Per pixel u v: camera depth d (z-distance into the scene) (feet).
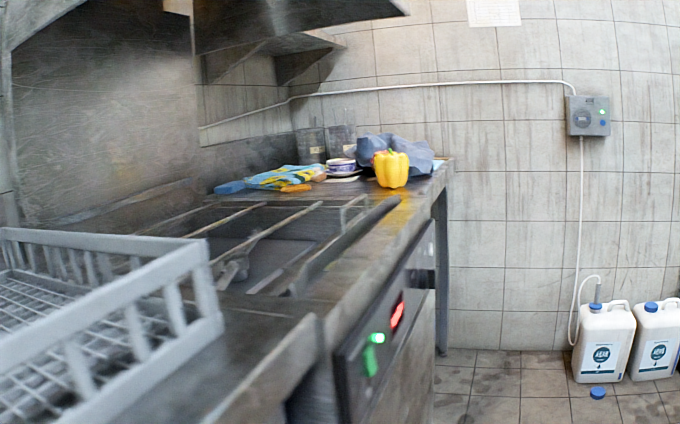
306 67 5.487
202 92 4.223
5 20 1.899
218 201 3.858
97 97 2.691
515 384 4.932
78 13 2.398
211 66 4.204
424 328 3.057
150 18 3.108
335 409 1.509
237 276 2.782
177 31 3.448
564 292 5.274
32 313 1.440
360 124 5.769
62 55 2.335
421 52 5.232
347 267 1.898
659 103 4.209
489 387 4.979
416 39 5.209
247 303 1.592
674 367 4.058
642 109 4.329
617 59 4.304
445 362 5.721
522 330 5.617
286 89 5.944
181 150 3.628
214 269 3.055
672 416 3.437
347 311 1.617
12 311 1.423
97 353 1.128
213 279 2.851
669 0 3.755
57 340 0.757
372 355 1.738
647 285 4.778
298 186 3.998
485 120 5.162
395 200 3.157
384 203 3.001
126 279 0.978
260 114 5.320
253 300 1.617
